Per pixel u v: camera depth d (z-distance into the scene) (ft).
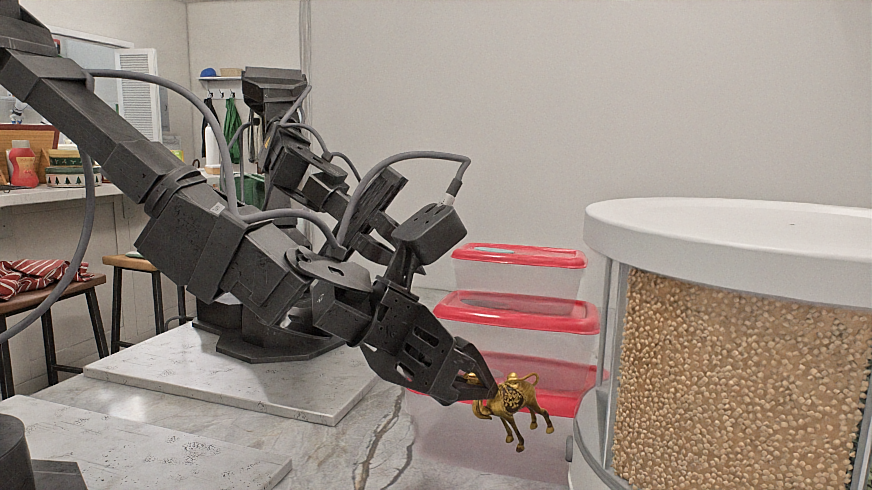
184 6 21.836
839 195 3.364
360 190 1.366
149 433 2.058
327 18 4.211
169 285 9.905
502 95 3.898
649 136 3.643
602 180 3.783
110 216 8.596
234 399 2.363
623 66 3.622
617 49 3.616
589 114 3.737
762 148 3.451
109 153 1.195
